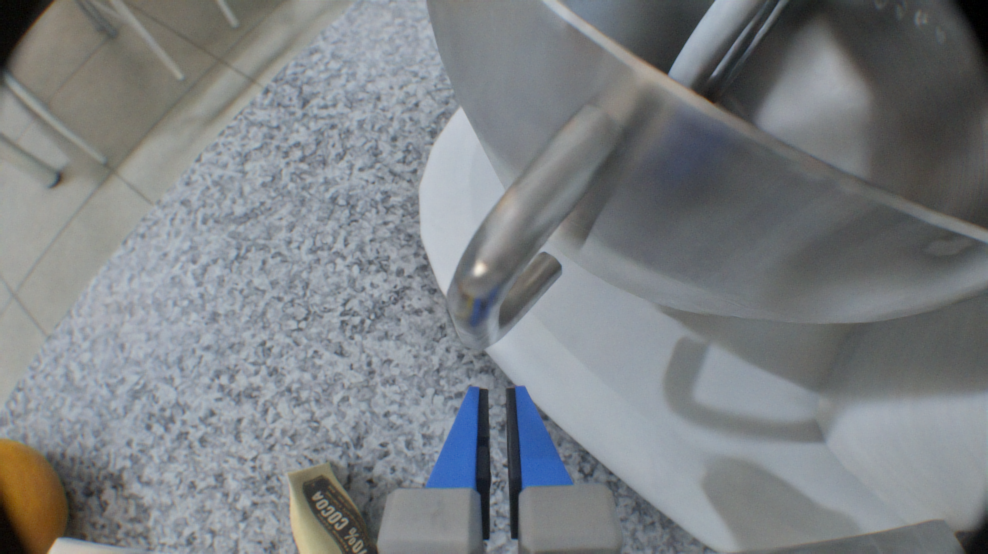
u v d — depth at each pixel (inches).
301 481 6.98
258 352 9.25
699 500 7.48
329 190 10.22
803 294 3.32
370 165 10.40
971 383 5.03
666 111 2.34
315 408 8.99
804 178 2.20
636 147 2.72
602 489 2.83
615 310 8.18
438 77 11.07
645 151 2.70
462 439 3.47
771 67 8.21
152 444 8.69
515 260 2.71
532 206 2.62
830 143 7.63
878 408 6.54
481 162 8.90
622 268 4.46
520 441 3.44
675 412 7.73
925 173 6.12
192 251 9.77
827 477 7.47
